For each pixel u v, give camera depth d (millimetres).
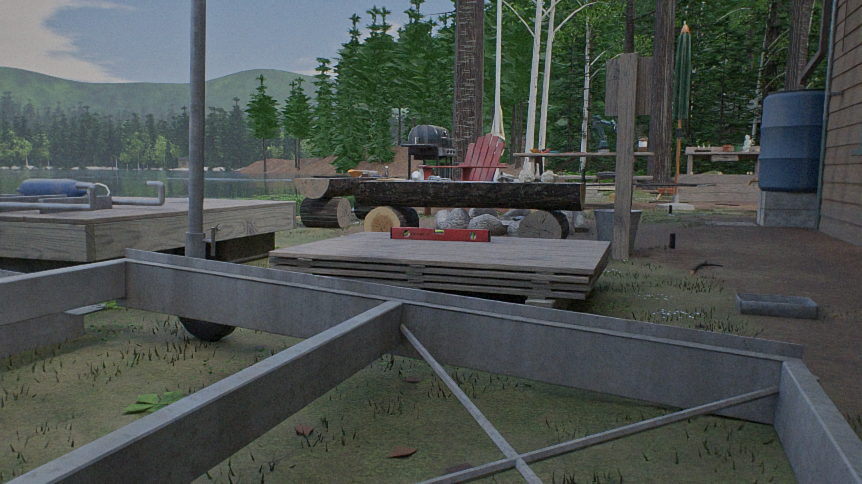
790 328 2100
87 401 1416
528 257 2278
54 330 1871
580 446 962
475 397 1438
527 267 2092
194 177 1784
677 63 8398
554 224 3851
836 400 1447
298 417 1325
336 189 5502
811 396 1081
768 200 5874
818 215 5509
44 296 1604
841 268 3395
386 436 1232
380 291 1610
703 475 1086
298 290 1648
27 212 2693
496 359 1485
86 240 2389
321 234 5023
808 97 5621
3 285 1501
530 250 2476
